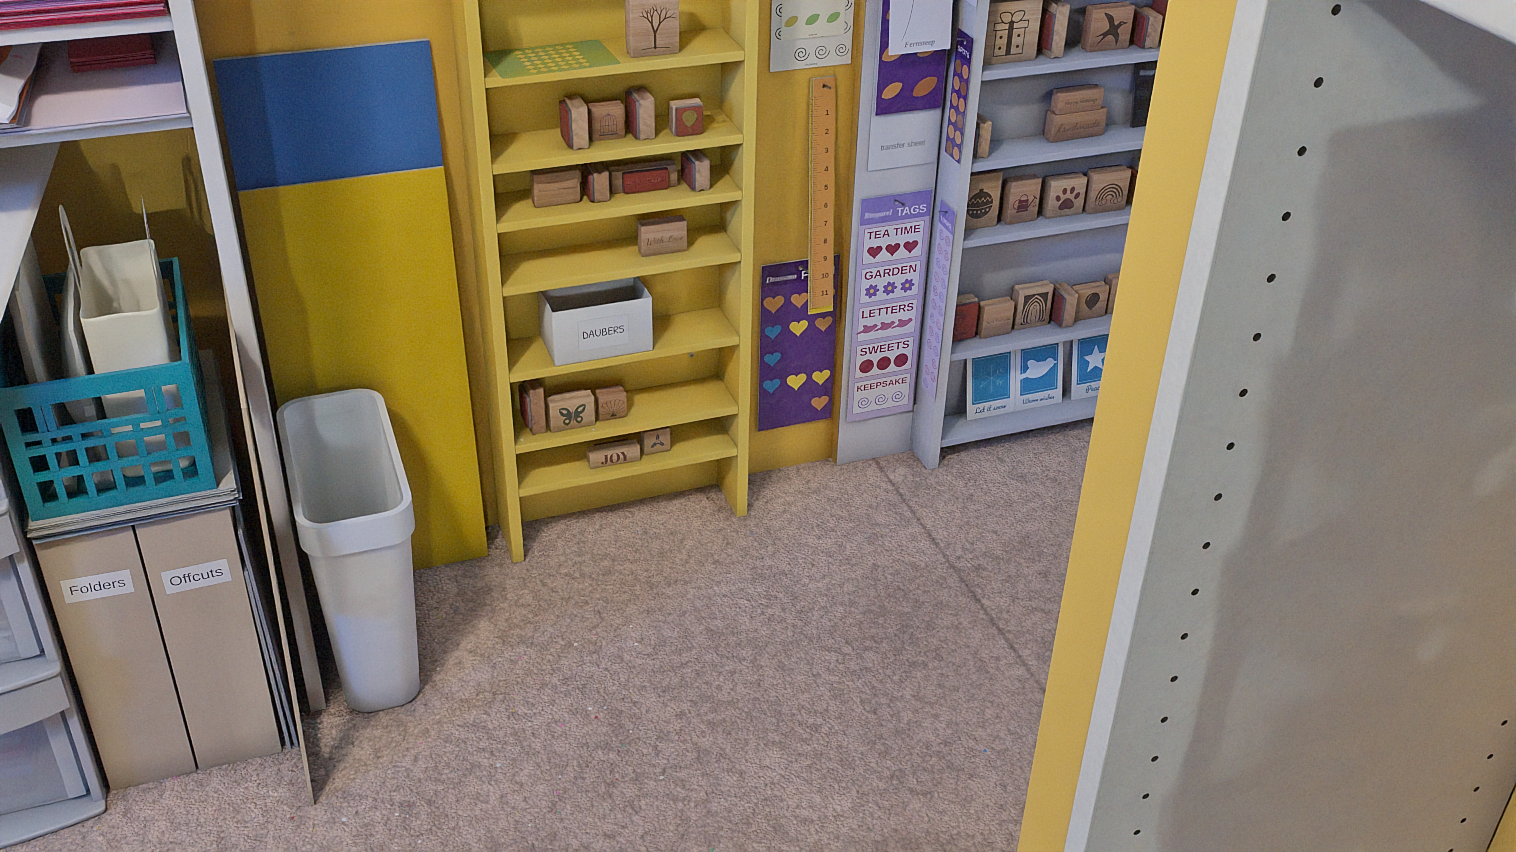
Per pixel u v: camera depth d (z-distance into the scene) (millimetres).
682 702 1841
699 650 1919
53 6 1291
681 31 1814
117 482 1500
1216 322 707
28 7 1285
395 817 1680
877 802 1717
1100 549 832
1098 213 2141
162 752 1696
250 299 1814
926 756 1778
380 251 1808
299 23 1661
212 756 1725
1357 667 907
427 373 1905
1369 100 666
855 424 2234
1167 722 868
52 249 1699
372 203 1777
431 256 1833
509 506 1999
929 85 1955
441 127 1783
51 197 1668
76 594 1548
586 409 1979
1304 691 901
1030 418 2302
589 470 2032
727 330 1996
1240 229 681
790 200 2008
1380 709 942
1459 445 824
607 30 1782
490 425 2021
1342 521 824
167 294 1774
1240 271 695
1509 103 698
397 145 1759
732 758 1767
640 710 1828
